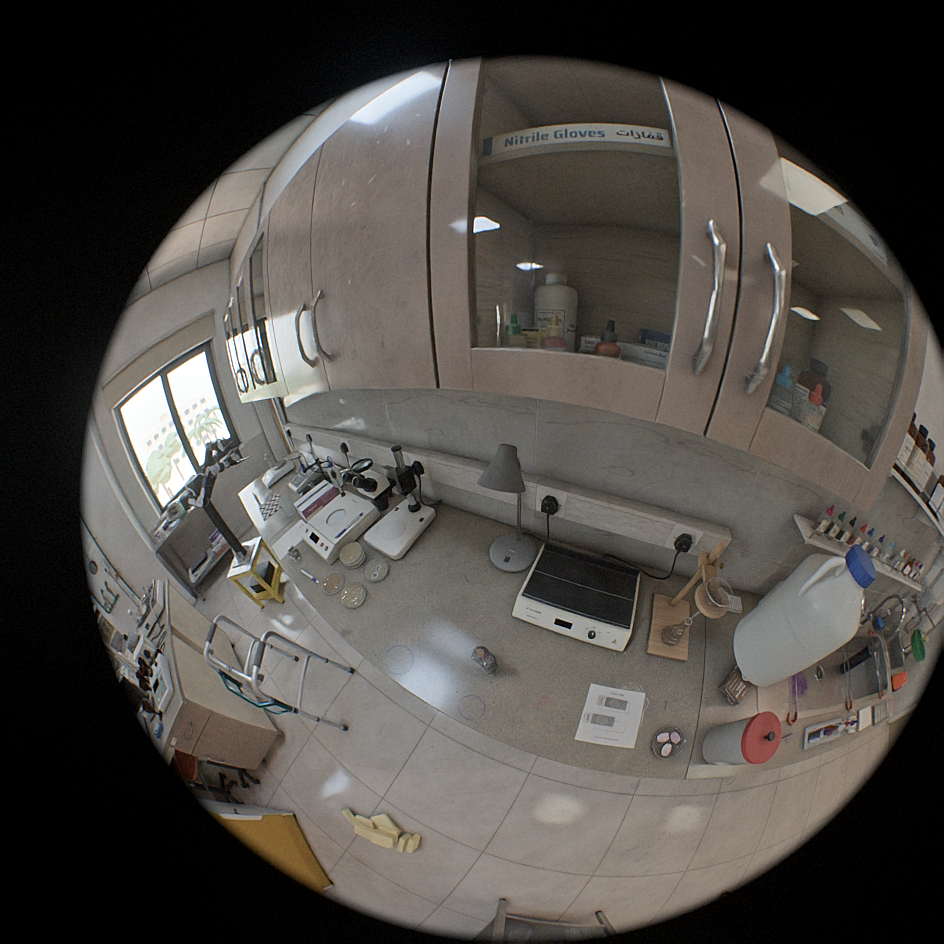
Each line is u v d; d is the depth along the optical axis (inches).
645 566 30.44
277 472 44.75
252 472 73.61
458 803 23.33
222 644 27.71
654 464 22.38
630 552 30.38
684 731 14.02
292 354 15.18
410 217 6.07
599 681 19.71
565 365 9.11
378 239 7.06
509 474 21.15
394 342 11.15
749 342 5.35
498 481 20.85
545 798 25.29
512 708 17.89
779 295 3.13
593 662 21.33
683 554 26.99
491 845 15.20
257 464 75.60
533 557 31.15
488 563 31.08
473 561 31.25
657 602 25.72
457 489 36.47
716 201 2.37
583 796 25.02
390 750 30.58
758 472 17.42
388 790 22.45
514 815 21.94
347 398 34.57
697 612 24.42
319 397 38.05
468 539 34.09
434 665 20.72
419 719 37.90
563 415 23.38
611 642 21.87
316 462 41.15
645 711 16.63
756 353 5.43
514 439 27.33
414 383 12.44
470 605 26.44
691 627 23.03
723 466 19.07
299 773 16.67
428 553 31.92
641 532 25.55
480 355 10.14
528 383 10.20
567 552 28.72
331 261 8.26
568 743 15.07
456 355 10.53
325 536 29.86
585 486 27.32
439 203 5.45
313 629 49.55
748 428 7.16
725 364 6.47
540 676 20.43
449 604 26.37
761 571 22.75
